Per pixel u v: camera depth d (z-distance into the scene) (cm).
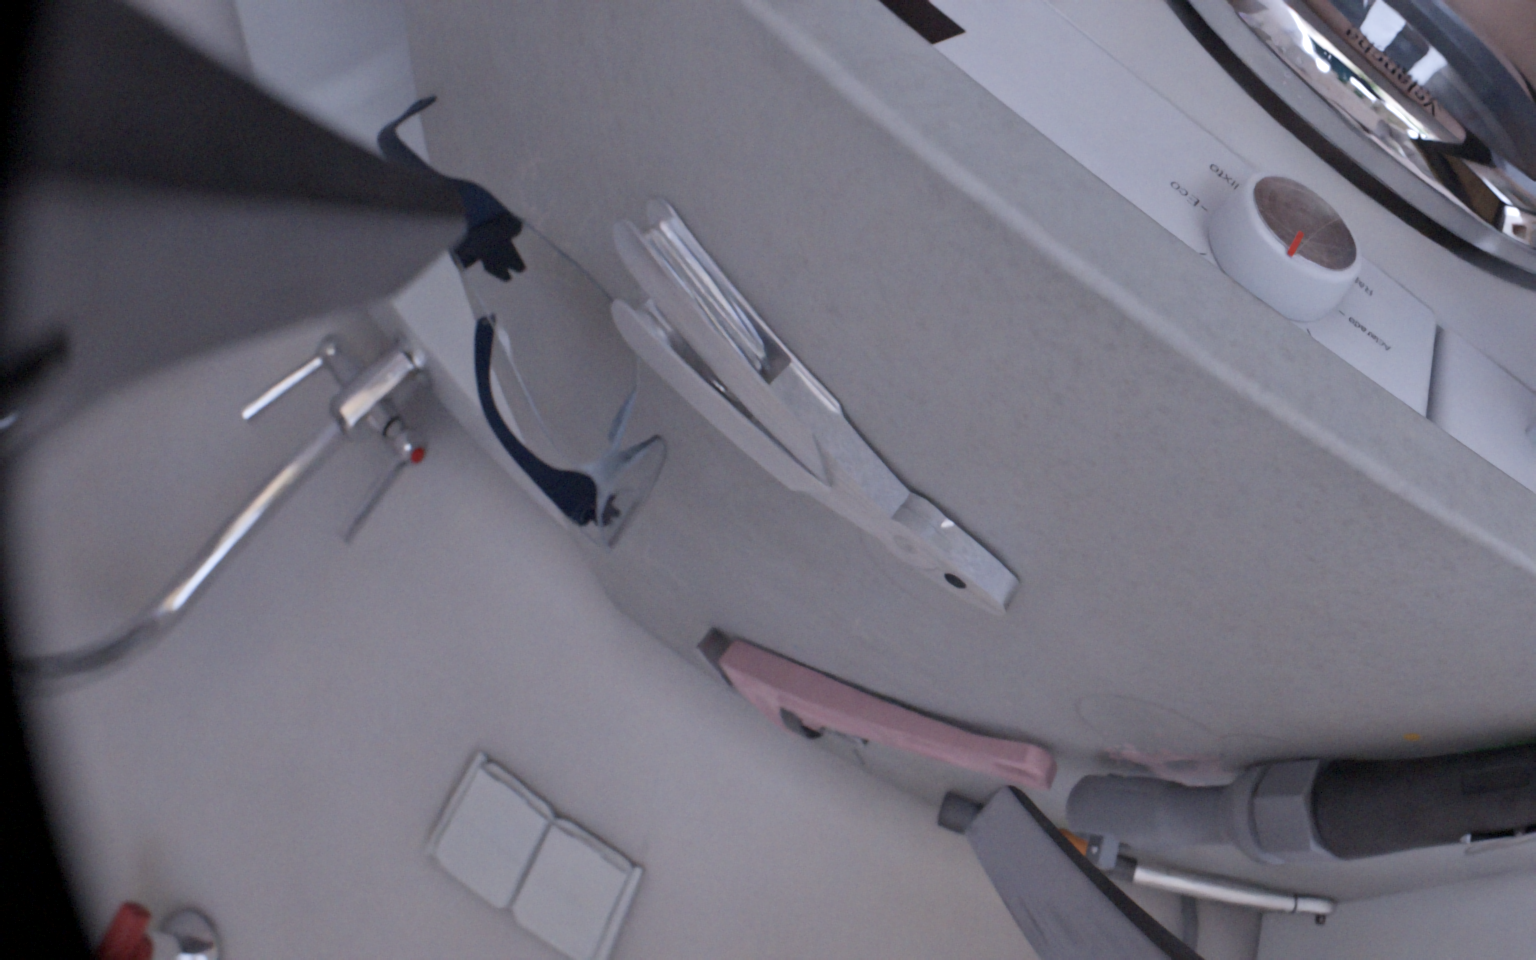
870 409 11.8
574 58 5.3
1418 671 18.3
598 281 8.5
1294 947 46.1
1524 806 18.9
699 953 15.9
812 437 10.7
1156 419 12.2
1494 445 25.6
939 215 9.2
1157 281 11.4
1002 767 22.9
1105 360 11.3
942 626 17.7
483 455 15.4
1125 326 10.9
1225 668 18.3
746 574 16.9
